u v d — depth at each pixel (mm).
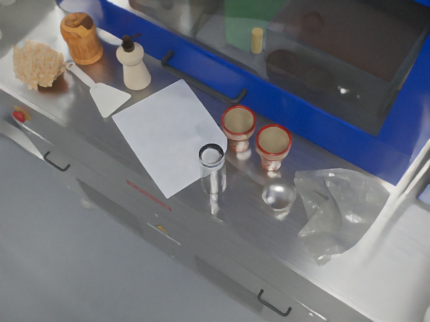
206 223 1219
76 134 1285
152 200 1355
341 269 1106
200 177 1219
